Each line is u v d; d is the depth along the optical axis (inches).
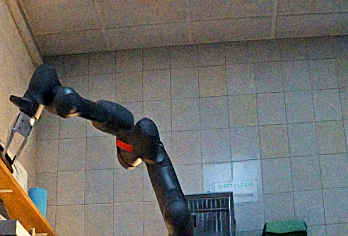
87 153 157.96
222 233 146.04
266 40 165.16
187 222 91.71
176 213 90.51
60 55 169.37
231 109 158.75
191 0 150.14
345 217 145.55
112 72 165.85
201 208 146.13
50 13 152.64
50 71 88.79
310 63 161.49
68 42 163.92
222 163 153.67
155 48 167.31
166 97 161.67
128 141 96.78
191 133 157.35
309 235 144.90
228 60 163.97
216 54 164.95
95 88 164.57
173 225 90.69
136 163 98.38
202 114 158.98
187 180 152.90
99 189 154.12
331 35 164.01
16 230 70.45
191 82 162.59
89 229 150.55
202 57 165.00
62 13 152.88
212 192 137.74
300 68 161.22
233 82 161.48
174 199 92.13
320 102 157.16
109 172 155.53
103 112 92.52
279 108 157.62
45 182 156.09
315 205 147.44
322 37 164.02
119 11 153.14
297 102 157.76
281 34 163.10
